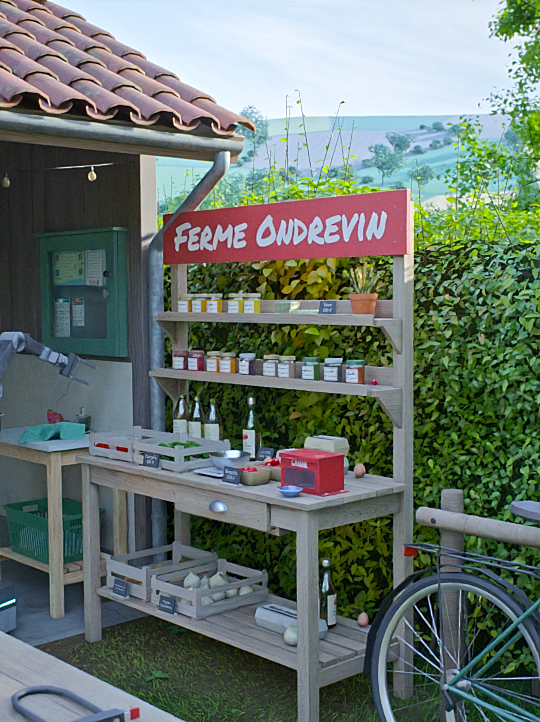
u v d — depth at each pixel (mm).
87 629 4632
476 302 4008
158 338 4985
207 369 4603
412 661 3963
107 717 1860
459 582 3227
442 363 4073
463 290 4071
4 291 6017
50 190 5583
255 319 4284
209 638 4659
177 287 4857
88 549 4592
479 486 4060
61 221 5516
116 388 5209
